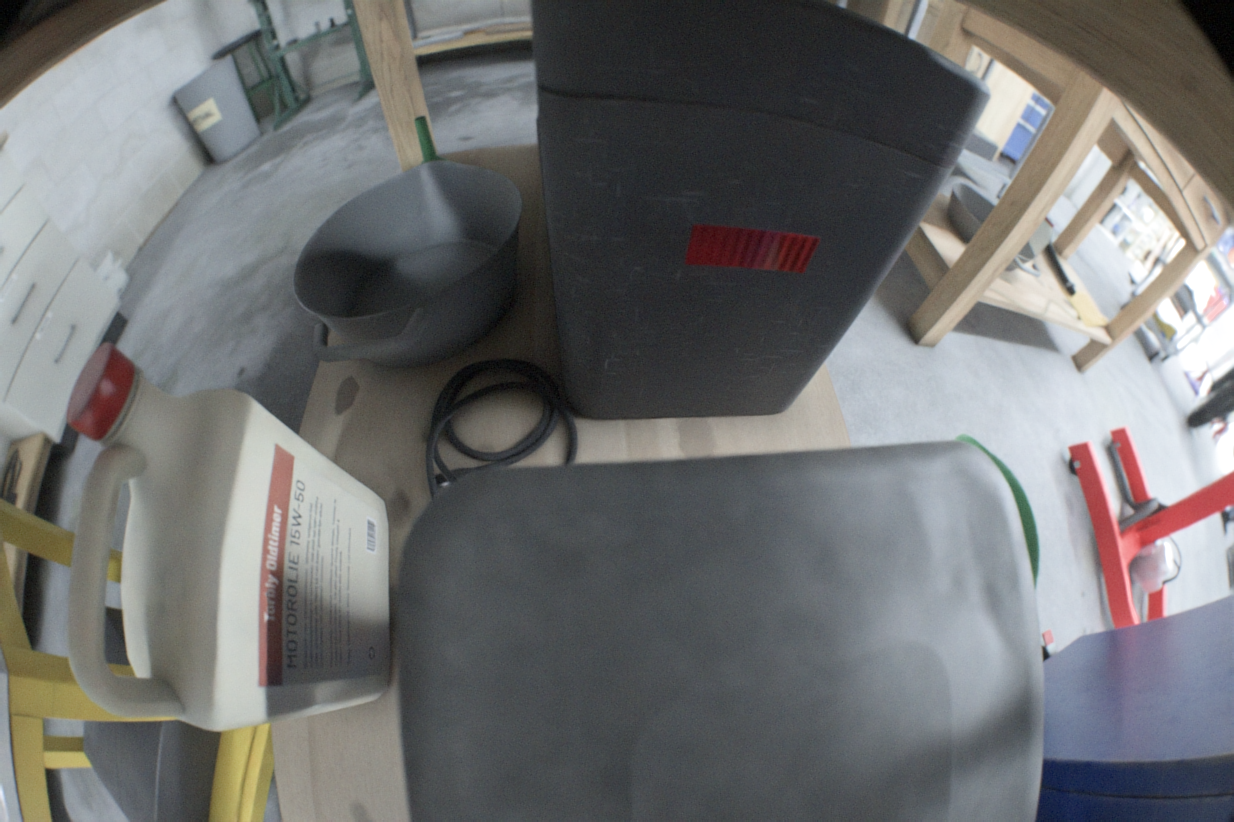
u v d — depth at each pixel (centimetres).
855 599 13.7
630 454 39.7
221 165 121.0
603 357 31.5
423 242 51.2
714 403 38.7
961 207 58.1
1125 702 11.4
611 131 15.2
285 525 20.4
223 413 16.9
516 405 41.7
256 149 121.3
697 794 10.8
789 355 31.7
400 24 36.8
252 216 91.0
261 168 108.4
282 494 20.6
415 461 39.0
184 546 13.3
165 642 11.4
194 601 12.7
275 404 61.8
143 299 79.4
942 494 15.5
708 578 14.1
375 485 37.8
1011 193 36.8
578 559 14.3
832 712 11.8
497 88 122.2
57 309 41.3
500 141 98.7
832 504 15.3
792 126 14.3
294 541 21.1
